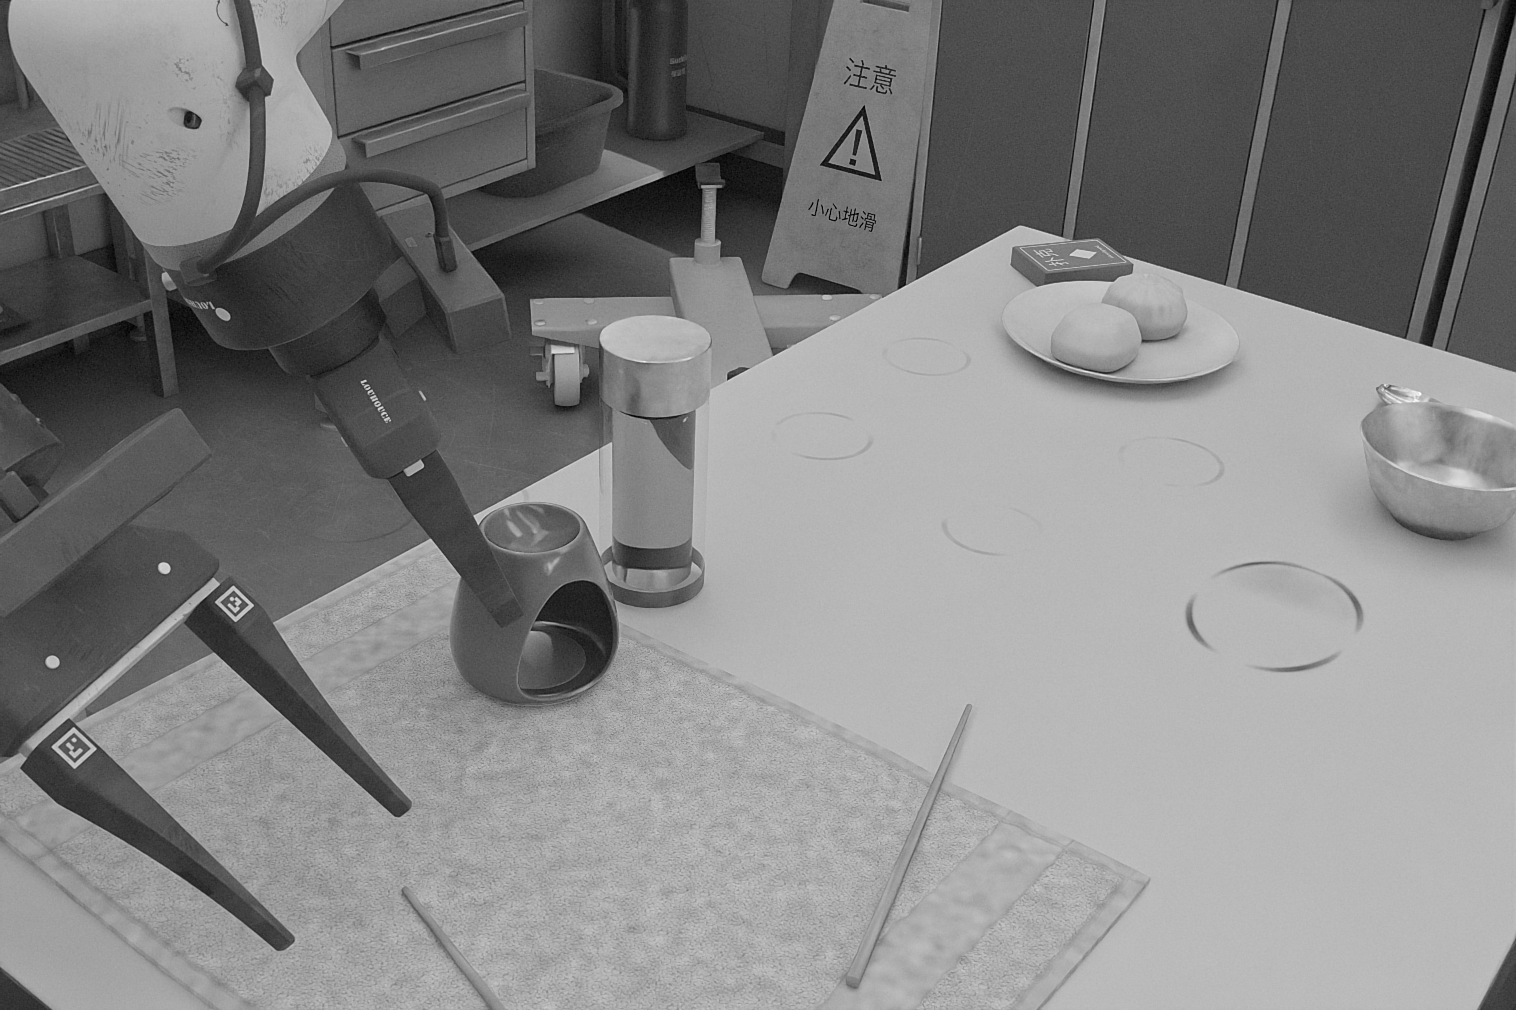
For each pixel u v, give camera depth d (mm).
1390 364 1498
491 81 2886
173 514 2610
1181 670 1091
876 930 866
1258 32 2588
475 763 974
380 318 876
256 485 2695
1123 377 1403
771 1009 827
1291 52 2569
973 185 2991
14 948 842
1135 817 967
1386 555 1222
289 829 920
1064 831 954
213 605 799
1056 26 2783
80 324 2746
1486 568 1213
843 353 1465
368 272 837
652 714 1021
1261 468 1325
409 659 1056
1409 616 1156
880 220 3306
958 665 1084
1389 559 1218
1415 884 929
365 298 866
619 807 948
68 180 2476
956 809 959
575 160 3408
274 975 831
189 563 793
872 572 1173
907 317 1535
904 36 3223
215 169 768
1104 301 1514
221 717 999
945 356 1470
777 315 2966
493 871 900
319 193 804
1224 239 2748
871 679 1068
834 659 1084
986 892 903
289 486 2697
